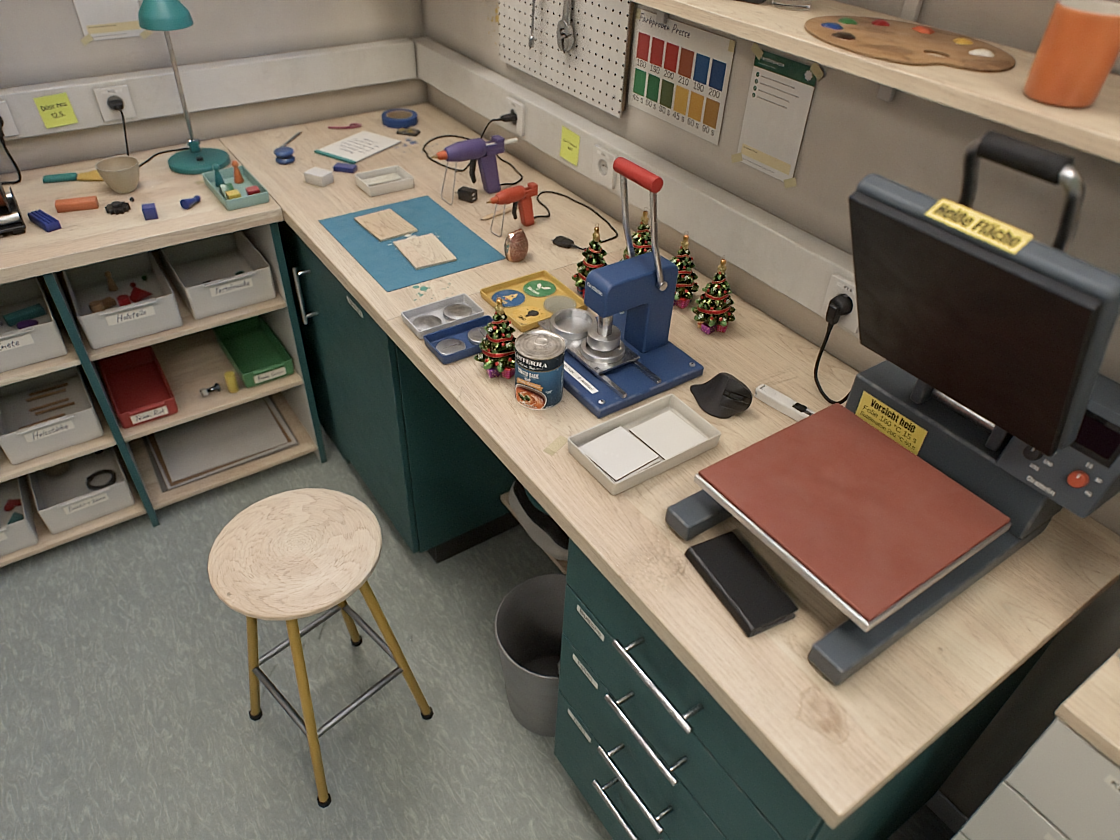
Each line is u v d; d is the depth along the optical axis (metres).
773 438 1.170
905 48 1.025
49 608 2.070
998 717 1.502
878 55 0.993
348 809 1.699
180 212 1.915
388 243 1.825
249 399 2.258
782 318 1.616
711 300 1.535
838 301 1.365
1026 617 1.060
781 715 0.935
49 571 2.164
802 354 1.533
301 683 1.513
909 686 0.972
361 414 2.090
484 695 1.920
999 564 1.131
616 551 1.124
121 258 2.180
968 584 1.070
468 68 2.221
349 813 1.692
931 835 1.701
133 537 2.269
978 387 1.007
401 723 1.856
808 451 1.150
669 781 1.135
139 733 1.814
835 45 1.033
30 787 1.711
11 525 2.073
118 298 2.019
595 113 1.899
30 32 1.925
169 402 2.151
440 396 1.860
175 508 2.363
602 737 1.420
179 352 2.410
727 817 1.116
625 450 1.273
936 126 1.208
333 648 2.007
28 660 1.950
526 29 1.977
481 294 1.646
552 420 1.348
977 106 0.896
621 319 1.567
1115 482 0.998
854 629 0.987
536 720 1.793
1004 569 1.124
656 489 1.226
